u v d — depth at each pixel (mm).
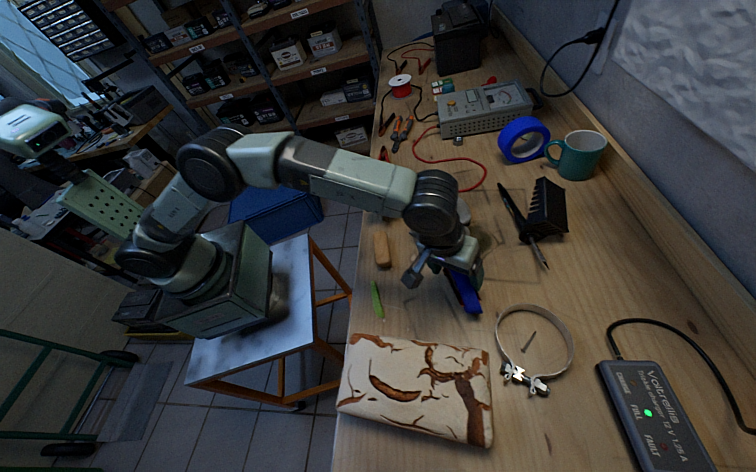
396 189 356
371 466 424
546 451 384
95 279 1708
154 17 2137
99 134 2430
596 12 632
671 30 304
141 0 2056
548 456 380
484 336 498
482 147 829
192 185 411
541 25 924
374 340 472
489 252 601
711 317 426
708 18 263
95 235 2894
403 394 412
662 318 445
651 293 471
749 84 237
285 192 1930
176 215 479
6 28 2308
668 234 486
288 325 817
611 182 628
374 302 595
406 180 369
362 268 665
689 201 460
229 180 387
